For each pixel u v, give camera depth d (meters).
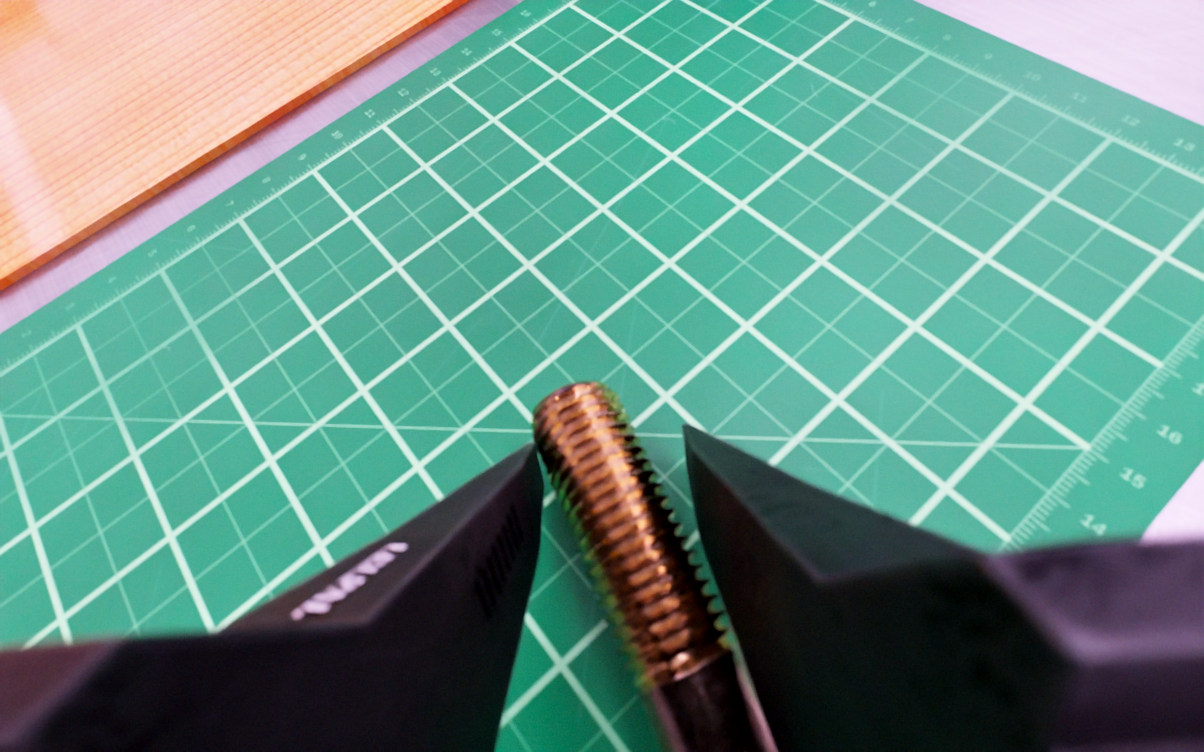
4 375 0.138
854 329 0.115
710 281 0.124
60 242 0.157
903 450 0.103
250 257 0.145
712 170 0.138
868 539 0.051
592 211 0.137
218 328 0.136
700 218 0.132
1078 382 0.104
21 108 0.189
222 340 0.134
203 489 0.118
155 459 0.122
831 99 0.144
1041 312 0.111
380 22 0.185
